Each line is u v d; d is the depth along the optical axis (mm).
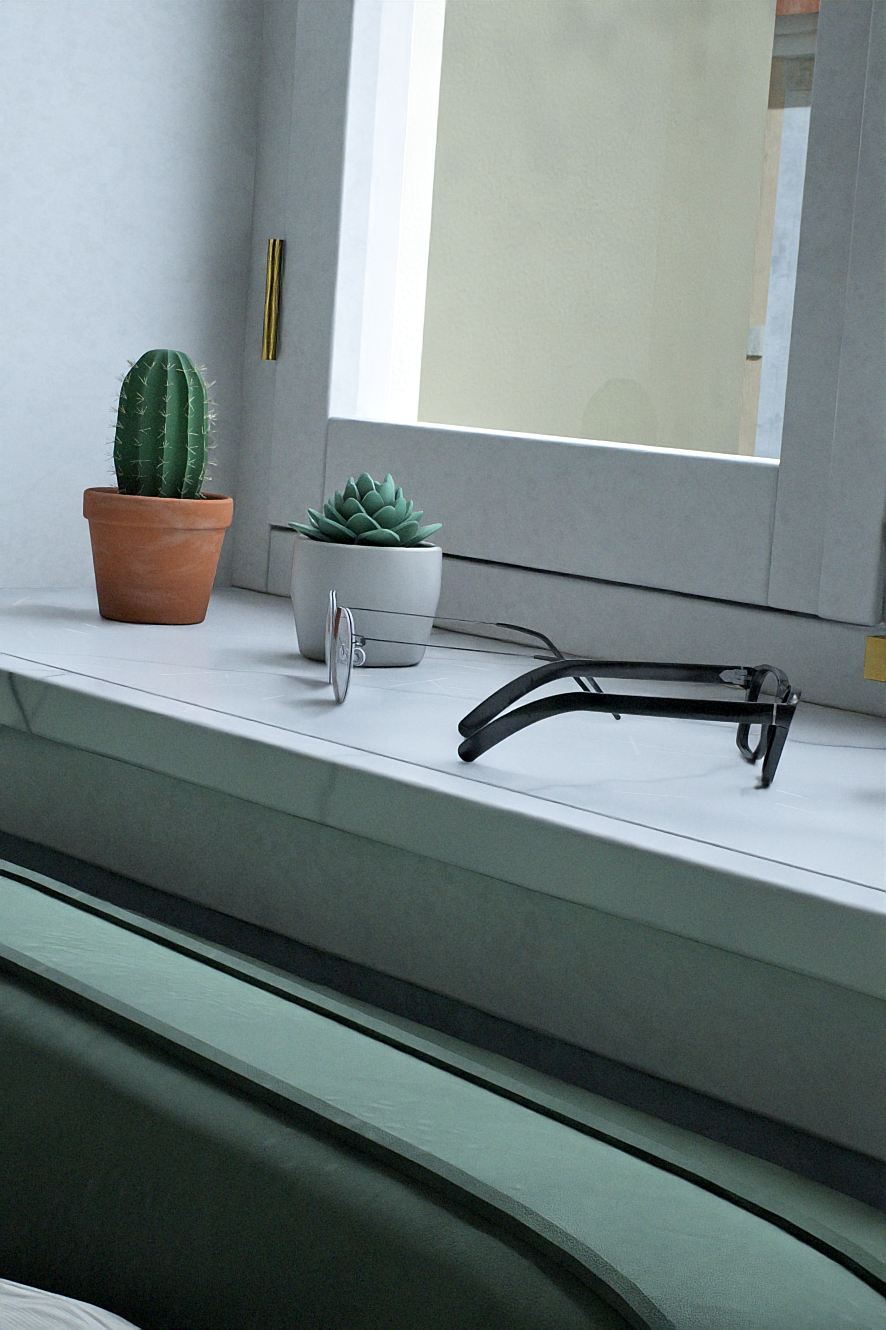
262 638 1464
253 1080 690
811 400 1330
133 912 1123
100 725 1197
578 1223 619
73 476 1660
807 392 1332
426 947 1039
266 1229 646
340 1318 625
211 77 1685
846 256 1309
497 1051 1027
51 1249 705
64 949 826
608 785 1041
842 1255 656
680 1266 605
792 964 862
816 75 1322
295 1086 700
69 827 1251
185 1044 716
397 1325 610
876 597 1289
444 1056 782
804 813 1007
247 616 1573
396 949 1054
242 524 1741
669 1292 592
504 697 1146
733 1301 596
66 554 1665
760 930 873
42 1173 720
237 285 1722
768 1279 616
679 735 1195
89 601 1595
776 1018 890
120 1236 685
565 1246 594
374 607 1355
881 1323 619
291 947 1135
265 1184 654
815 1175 896
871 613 1290
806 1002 879
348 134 1633
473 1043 1039
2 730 1299
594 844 936
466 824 992
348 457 1637
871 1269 649
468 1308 595
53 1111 728
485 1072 769
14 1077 748
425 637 1384
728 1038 908
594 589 1471
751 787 1061
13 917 869
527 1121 715
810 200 1327
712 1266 610
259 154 1713
